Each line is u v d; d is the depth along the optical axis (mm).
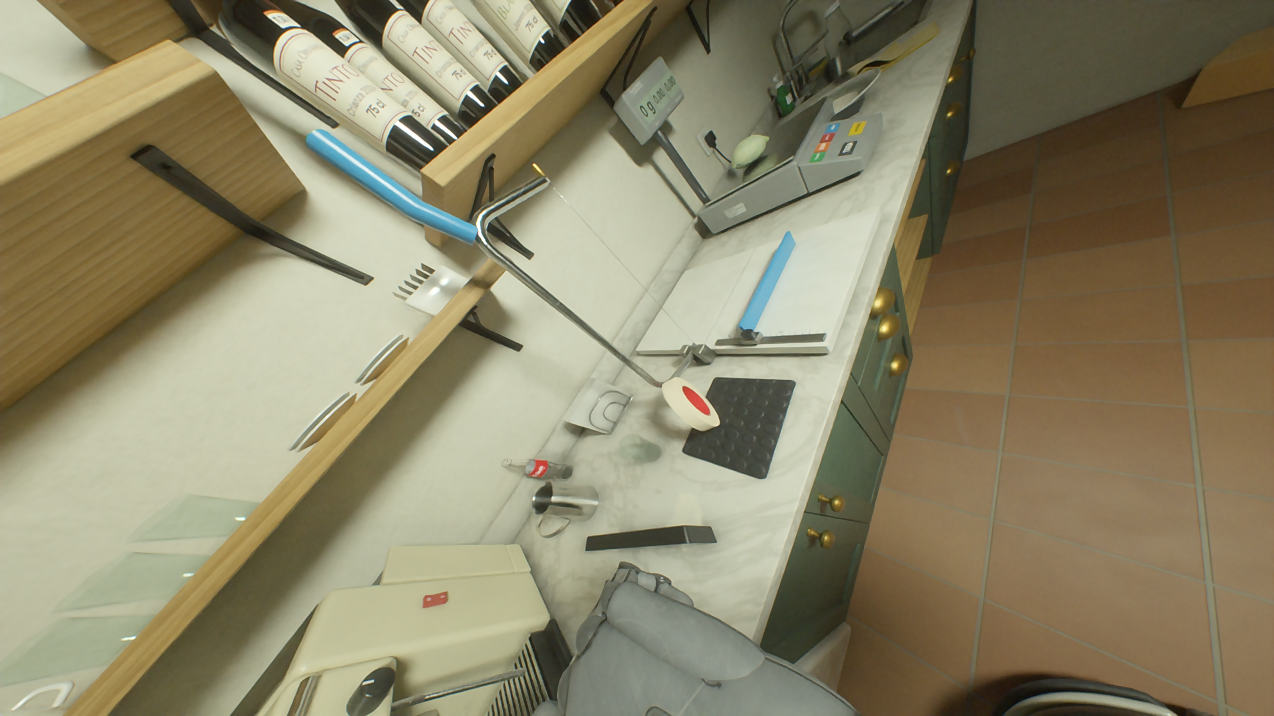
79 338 310
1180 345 679
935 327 1049
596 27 431
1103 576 578
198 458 384
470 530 615
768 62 1131
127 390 346
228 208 316
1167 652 502
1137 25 923
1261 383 587
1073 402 735
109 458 344
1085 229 927
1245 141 805
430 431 549
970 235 1163
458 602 407
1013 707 488
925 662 655
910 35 838
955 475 797
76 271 265
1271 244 677
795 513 324
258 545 288
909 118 608
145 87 224
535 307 651
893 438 938
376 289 478
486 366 599
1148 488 601
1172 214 816
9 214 208
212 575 271
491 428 619
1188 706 469
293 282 420
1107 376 723
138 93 223
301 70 285
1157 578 543
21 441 310
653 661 95
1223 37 894
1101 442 672
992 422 810
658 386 497
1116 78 1030
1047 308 875
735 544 344
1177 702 476
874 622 738
